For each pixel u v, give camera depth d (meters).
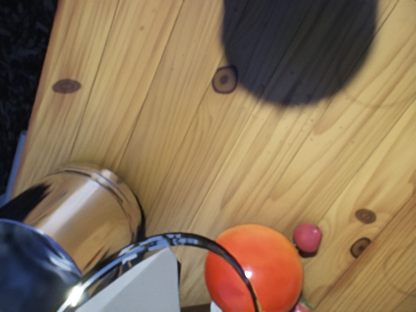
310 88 0.300
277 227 0.354
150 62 0.322
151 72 0.326
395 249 0.335
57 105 0.360
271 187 0.340
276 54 0.296
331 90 0.297
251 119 0.320
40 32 1.323
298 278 0.314
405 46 0.275
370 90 0.291
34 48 1.350
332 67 0.290
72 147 0.374
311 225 0.327
